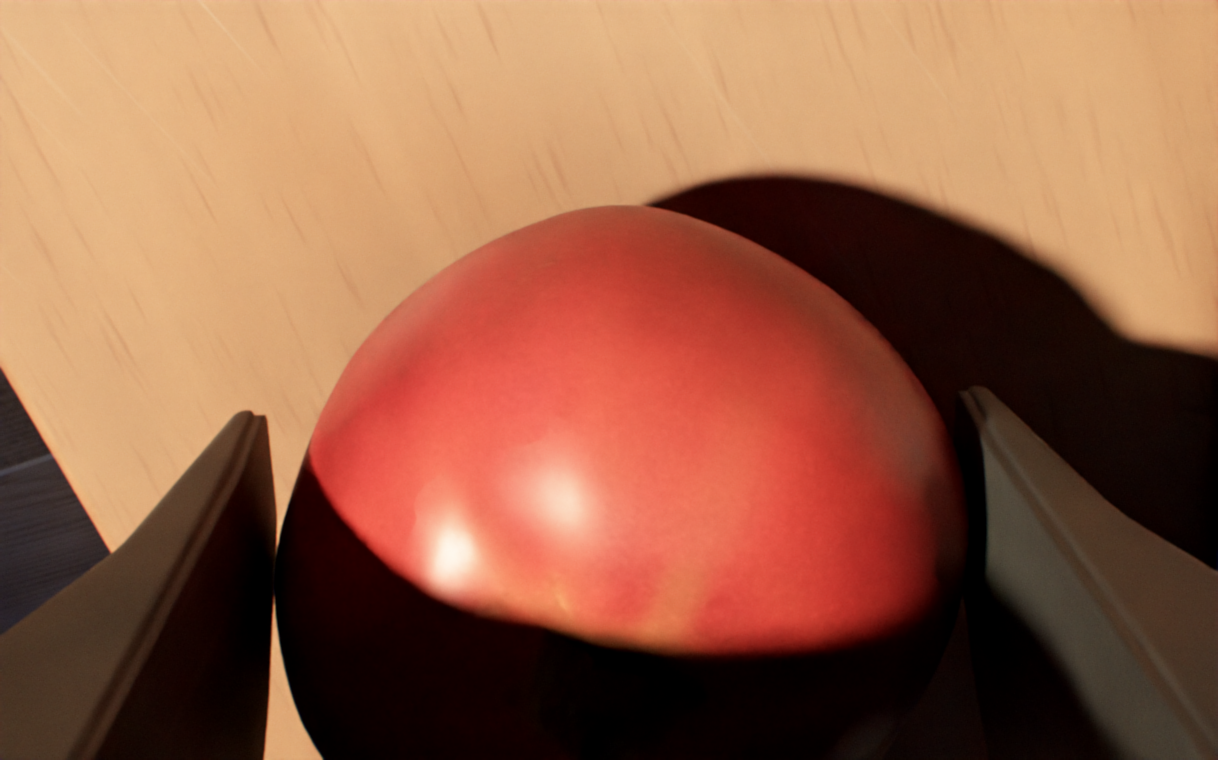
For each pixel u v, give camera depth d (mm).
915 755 219
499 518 142
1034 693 147
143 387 197
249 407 198
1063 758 140
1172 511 203
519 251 154
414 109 182
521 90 181
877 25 177
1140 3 176
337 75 180
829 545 142
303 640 156
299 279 190
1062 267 189
